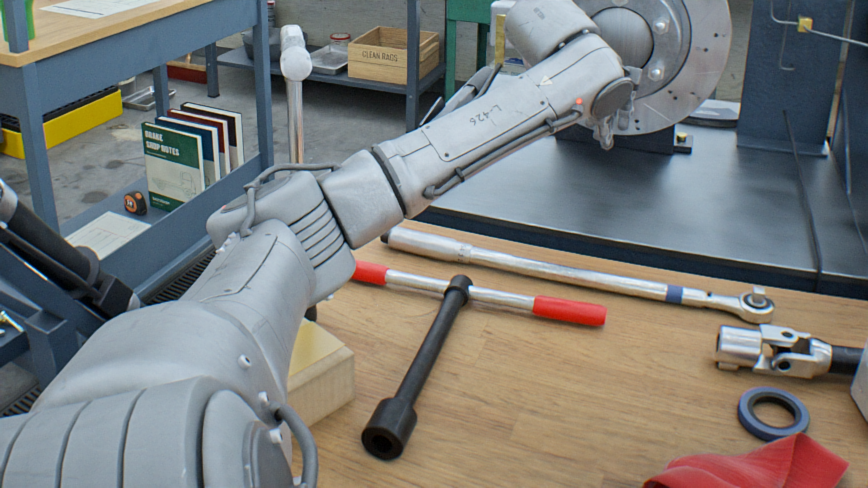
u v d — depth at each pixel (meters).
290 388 0.572
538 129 0.634
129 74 1.667
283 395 0.325
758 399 0.571
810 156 1.067
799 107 1.100
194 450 0.197
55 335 0.892
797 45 1.085
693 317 0.711
